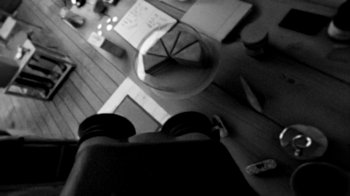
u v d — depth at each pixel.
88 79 2.387
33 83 2.569
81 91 2.393
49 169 0.238
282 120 0.511
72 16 1.043
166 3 0.823
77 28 1.105
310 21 0.527
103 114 0.106
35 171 0.231
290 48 0.547
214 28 0.655
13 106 3.124
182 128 0.109
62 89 2.595
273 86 0.542
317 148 0.410
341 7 0.420
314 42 0.522
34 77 2.506
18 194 0.407
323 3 0.534
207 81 0.548
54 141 0.241
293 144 0.431
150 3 0.869
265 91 0.549
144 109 1.862
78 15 1.074
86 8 1.114
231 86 0.599
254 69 0.579
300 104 0.501
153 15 0.826
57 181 0.231
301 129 0.432
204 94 0.634
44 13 3.454
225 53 0.636
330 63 0.493
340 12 0.419
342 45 0.491
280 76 0.540
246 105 0.564
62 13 1.057
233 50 0.626
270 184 0.488
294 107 0.506
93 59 2.442
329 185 0.430
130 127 0.112
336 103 0.467
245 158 0.530
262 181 0.498
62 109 2.483
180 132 0.104
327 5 0.532
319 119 0.475
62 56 2.642
